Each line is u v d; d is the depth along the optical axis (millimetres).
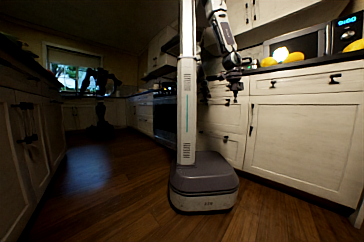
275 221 439
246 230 416
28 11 1438
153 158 1234
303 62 468
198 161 680
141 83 3415
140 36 2497
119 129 2793
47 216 434
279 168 595
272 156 626
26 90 422
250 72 678
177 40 1392
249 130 732
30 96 452
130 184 756
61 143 902
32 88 471
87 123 2212
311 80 468
